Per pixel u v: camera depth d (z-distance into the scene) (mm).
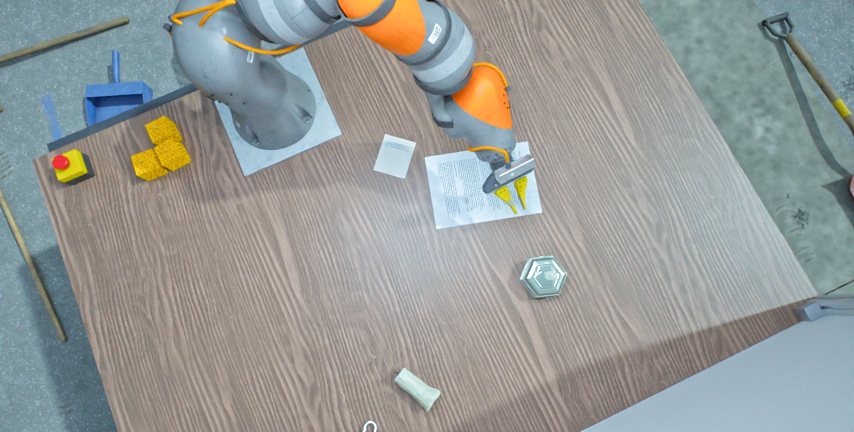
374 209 1291
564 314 1233
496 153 1060
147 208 1299
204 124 1342
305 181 1308
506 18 1391
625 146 1315
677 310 1231
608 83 1350
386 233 1278
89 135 1343
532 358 1214
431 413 1192
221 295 1253
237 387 1210
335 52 1378
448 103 1052
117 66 2272
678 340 1217
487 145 1051
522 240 1270
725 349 1212
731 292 1238
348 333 1231
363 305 1244
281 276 1260
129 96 2330
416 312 1239
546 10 1394
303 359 1220
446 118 1054
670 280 1246
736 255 1256
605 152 1312
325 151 1323
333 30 1394
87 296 1257
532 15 1392
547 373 1207
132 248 1279
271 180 1309
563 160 1309
